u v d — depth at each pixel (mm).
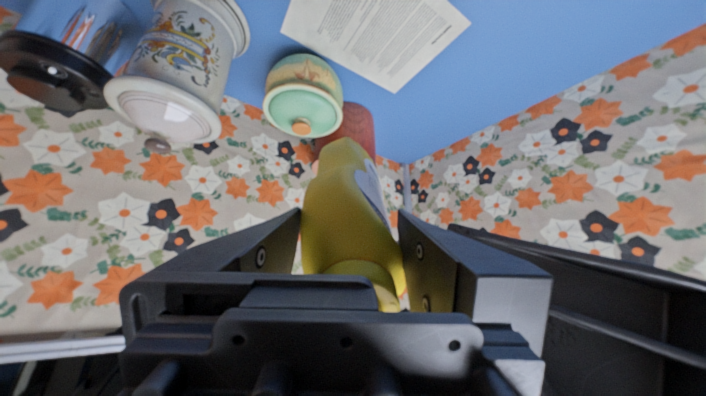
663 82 447
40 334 356
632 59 489
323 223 121
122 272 424
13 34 323
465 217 715
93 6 380
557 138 566
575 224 506
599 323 80
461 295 67
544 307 61
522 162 618
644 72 470
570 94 564
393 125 727
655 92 452
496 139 689
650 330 80
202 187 534
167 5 360
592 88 532
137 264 438
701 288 69
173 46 334
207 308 57
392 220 850
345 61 517
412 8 413
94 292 399
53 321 366
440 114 673
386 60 512
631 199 448
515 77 545
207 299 57
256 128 649
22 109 410
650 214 425
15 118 402
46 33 337
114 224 435
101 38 382
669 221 406
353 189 129
